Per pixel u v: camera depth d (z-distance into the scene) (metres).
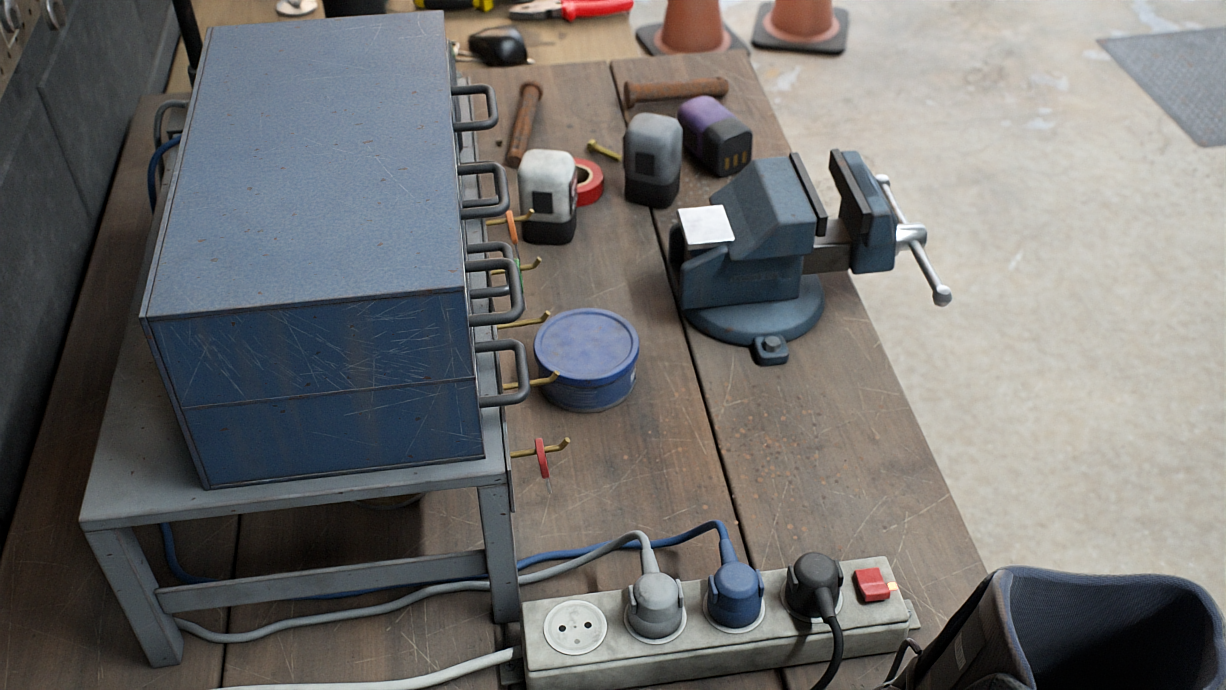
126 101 1.398
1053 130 2.886
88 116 1.254
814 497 0.921
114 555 0.724
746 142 1.228
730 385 1.014
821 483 0.931
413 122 0.758
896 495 0.922
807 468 0.943
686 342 1.060
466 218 0.770
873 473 0.939
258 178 0.711
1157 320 2.362
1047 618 0.606
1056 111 2.951
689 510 0.911
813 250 1.045
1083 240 2.558
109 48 1.353
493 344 0.776
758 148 1.288
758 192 1.022
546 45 1.624
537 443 0.774
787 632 0.782
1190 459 2.085
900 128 2.895
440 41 0.838
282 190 0.702
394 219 0.680
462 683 0.800
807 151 2.821
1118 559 1.924
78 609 0.846
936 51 3.181
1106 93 3.015
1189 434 2.130
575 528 0.899
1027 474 2.060
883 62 3.137
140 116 1.342
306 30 0.851
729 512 0.910
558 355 0.981
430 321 0.650
